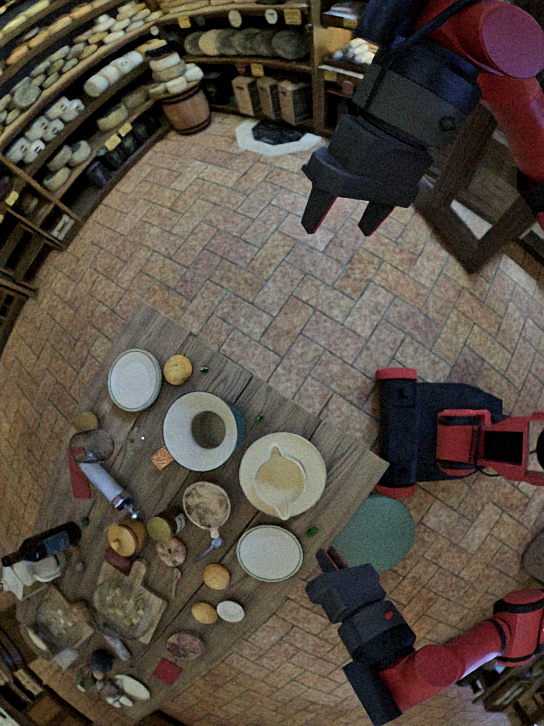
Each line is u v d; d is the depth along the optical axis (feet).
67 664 2.040
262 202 5.020
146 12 1.781
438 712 3.736
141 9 1.694
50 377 5.374
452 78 0.284
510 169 3.377
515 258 4.351
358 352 4.645
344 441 2.159
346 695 4.158
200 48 3.137
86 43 2.086
